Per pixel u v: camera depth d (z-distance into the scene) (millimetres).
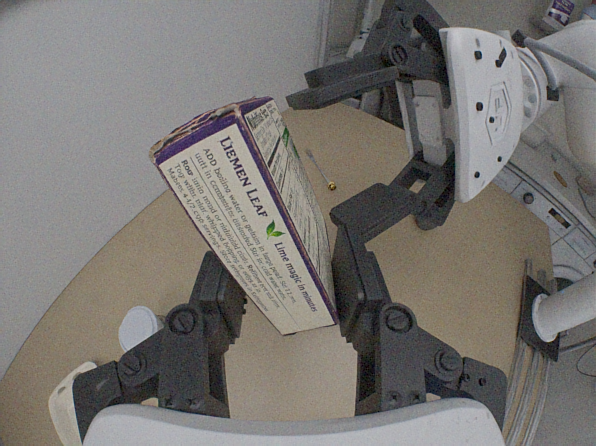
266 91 621
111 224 415
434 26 76
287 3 445
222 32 380
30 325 262
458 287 411
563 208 551
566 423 324
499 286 411
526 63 87
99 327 317
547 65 80
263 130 58
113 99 287
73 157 272
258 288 73
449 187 137
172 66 346
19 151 171
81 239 354
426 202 117
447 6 677
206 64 407
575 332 605
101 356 287
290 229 59
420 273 429
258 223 59
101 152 320
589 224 453
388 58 72
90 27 170
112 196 388
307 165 587
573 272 603
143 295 368
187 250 431
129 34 234
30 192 216
